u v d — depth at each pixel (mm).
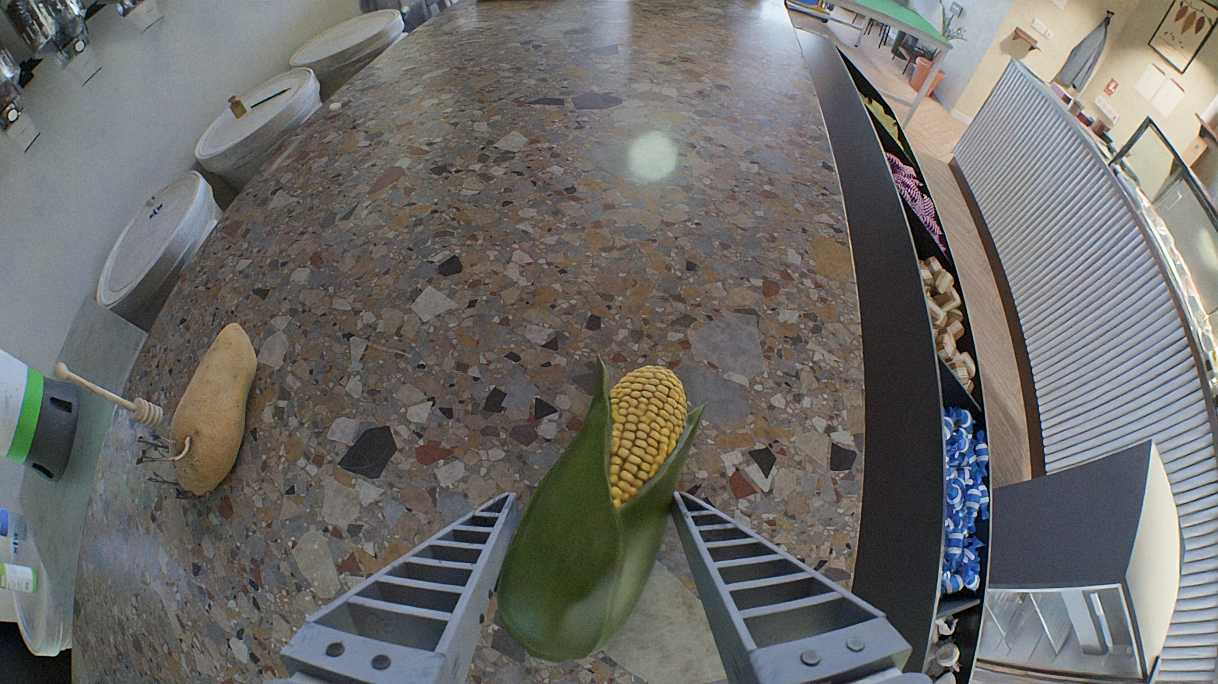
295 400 212
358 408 211
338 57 840
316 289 251
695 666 152
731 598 84
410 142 328
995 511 772
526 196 287
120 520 153
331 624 68
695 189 292
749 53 426
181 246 529
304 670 51
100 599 113
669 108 347
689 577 173
